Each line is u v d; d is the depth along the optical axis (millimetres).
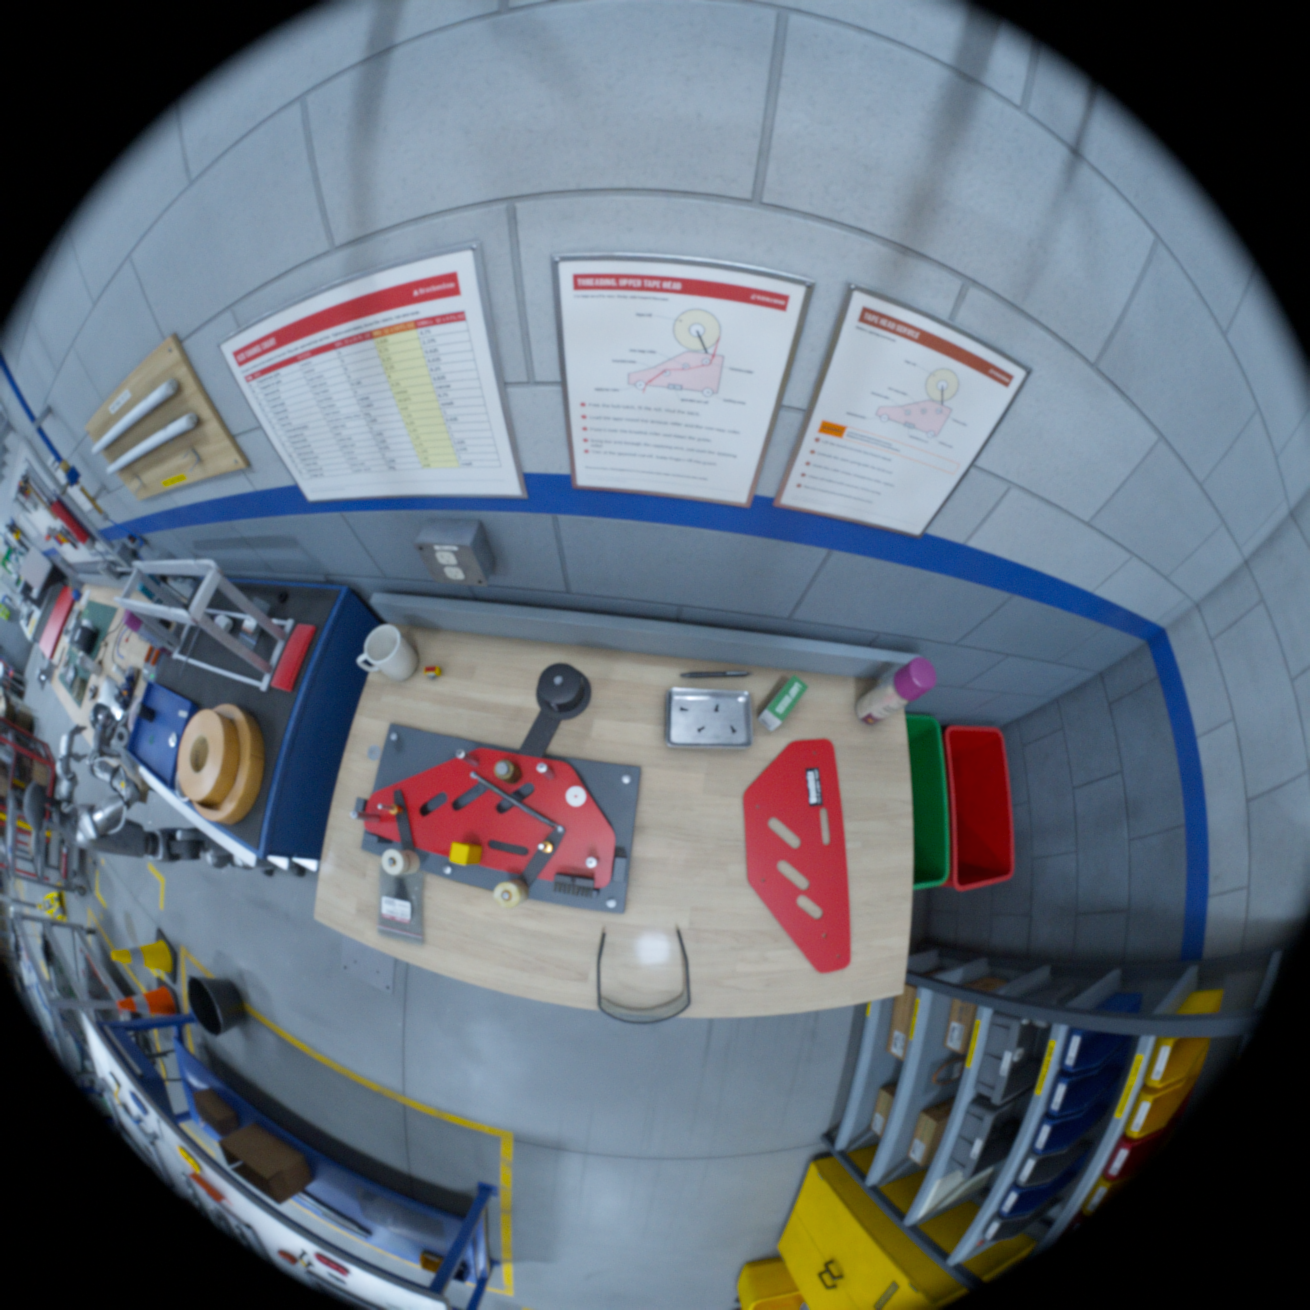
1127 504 297
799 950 562
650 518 546
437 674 761
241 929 1008
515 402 393
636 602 737
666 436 420
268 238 145
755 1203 570
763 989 529
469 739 717
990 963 793
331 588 733
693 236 225
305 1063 742
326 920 517
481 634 819
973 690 910
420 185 160
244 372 284
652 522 553
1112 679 666
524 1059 995
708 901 606
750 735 726
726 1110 900
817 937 569
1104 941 421
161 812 1148
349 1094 721
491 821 601
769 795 691
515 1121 826
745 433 403
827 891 608
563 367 350
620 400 383
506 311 294
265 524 580
